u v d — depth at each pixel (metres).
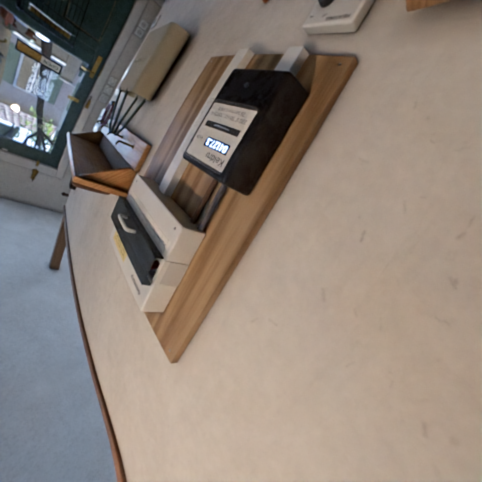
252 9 0.621
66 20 1.812
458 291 0.229
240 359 0.401
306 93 0.387
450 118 0.262
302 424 0.306
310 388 0.314
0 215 1.928
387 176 0.307
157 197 0.542
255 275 0.418
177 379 0.490
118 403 0.640
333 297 0.325
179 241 0.463
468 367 0.210
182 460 0.433
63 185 2.511
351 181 0.341
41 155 2.220
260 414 0.352
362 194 0.327
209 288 0.456
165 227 0.490
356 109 0.353
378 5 0.357
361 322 0.293
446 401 0.215
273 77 0.367
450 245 0.243
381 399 0.253
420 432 0.222
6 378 0.983
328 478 0.266
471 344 0.212
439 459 0.210
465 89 0.256
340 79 0.361
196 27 0.865
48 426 0.921
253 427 0.353
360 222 0.322
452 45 0.275
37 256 1.804
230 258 0.438
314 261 0.355
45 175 2.336
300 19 0.478
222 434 0.387
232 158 0.387
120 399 0.635
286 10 0.517
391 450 0.234
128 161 0.872
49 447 0.870
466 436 0.202
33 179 2.262
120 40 2.081
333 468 0.266
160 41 0.770
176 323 0.498
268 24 0.551
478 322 0.212
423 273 0.257
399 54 0.318
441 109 0.270
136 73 0.840
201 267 0.482
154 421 0.515
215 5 0.806
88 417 1.036
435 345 0.232
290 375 0.338
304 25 0.428
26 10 1.687
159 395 0.520
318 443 0.285
